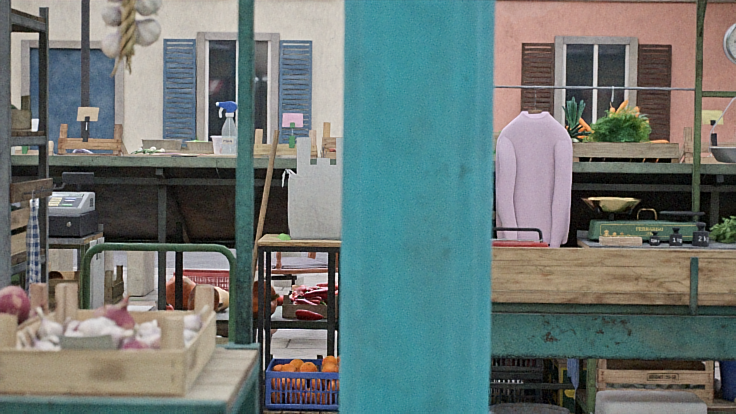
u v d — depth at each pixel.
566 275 4.573
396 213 2.114
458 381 2.142
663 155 6.923
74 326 2.705
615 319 4.602
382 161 2.119
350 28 2.159
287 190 7.158
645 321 4.601
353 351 2.172
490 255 2.211
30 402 2.268
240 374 2.530
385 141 2.114
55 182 6.941
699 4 6.748
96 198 7.321
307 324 7.607
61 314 2.778
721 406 6.477
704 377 6.511
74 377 2.310
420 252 2.110
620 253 4.568
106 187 7.160
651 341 4.603
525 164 6.757
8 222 4.639
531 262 4.573
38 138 5.035
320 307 7.811
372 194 2.132
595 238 6.601
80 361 2.309
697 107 6.770
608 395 4.897
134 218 7.615
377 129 2.125
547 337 4.607
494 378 7.039
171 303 7.979
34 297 2.790
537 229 4.661
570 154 6.744
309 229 6.575
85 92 13.631
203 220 7.628
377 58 2.121
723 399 6.649
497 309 4.607
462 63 2.119
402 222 2.115
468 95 2.124
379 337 2.132
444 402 2.126
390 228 2.115
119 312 2.719
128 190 7.197
